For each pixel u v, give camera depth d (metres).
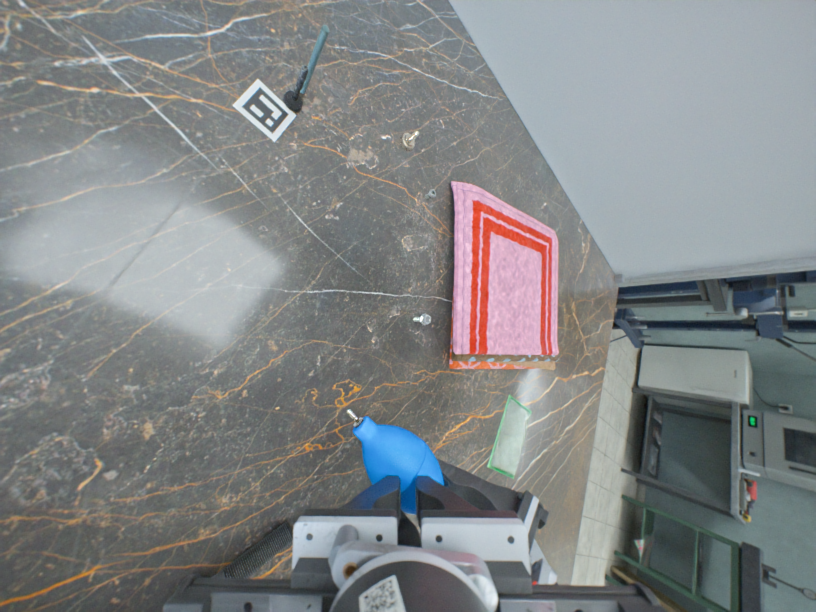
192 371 0.218
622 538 2.898
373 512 0.118
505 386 0.457
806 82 0.346
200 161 0.226
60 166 0.181
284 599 0.097
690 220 0.556
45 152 0.178
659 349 3.257
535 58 0.427
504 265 0.414
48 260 0.177
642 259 0.689
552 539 0.527
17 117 0.172
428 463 0.192
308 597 0.098
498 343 0.398
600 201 0.595
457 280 0.361
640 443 3.344
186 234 0.219
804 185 0.437
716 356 2.874
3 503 0.164
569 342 0.596
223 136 0.236
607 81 0.418
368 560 0.093
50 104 0.180
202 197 0.226
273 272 0.255
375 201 0.322
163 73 0.214
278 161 0.261
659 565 2.816
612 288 0.757
